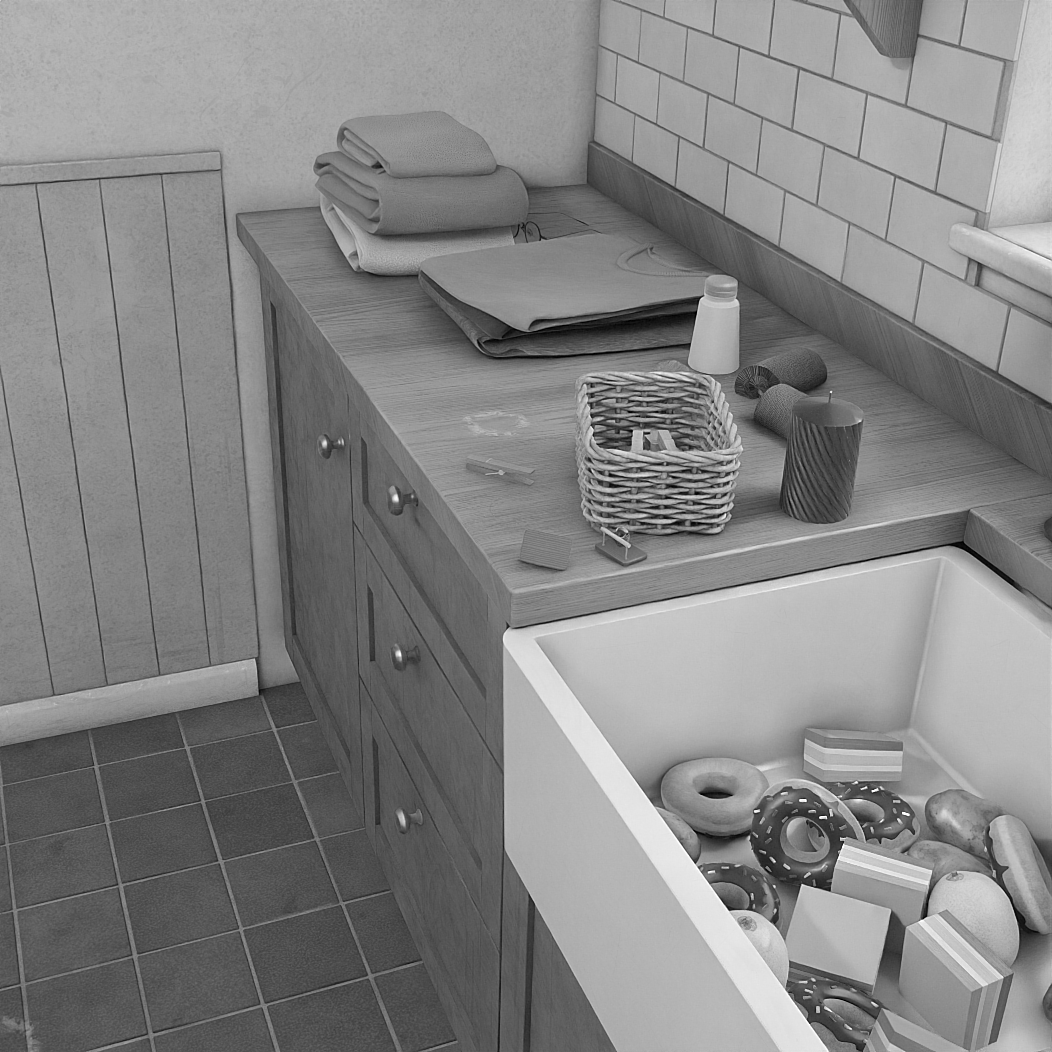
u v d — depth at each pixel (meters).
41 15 2.001
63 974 2.040
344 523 1.959
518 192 1.975
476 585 1.428
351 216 1.992
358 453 1.815
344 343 1.751
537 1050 1.513
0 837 2.286
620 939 1.097
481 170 1.975
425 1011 1.993
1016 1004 1.174
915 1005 1.164
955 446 1.530
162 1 2.051
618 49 2.254
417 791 1.808
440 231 1.944
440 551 1.531
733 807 1.323
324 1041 1.942
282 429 2.318
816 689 1.422
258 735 2.537
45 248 2.145
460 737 1.574
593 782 1.093
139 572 2.450
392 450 1.551
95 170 2.113
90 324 2.222
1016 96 1.463
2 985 2.016
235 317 2.310
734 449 1.302
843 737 1.371
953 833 1.315
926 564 1.401
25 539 2.345
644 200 2.229
